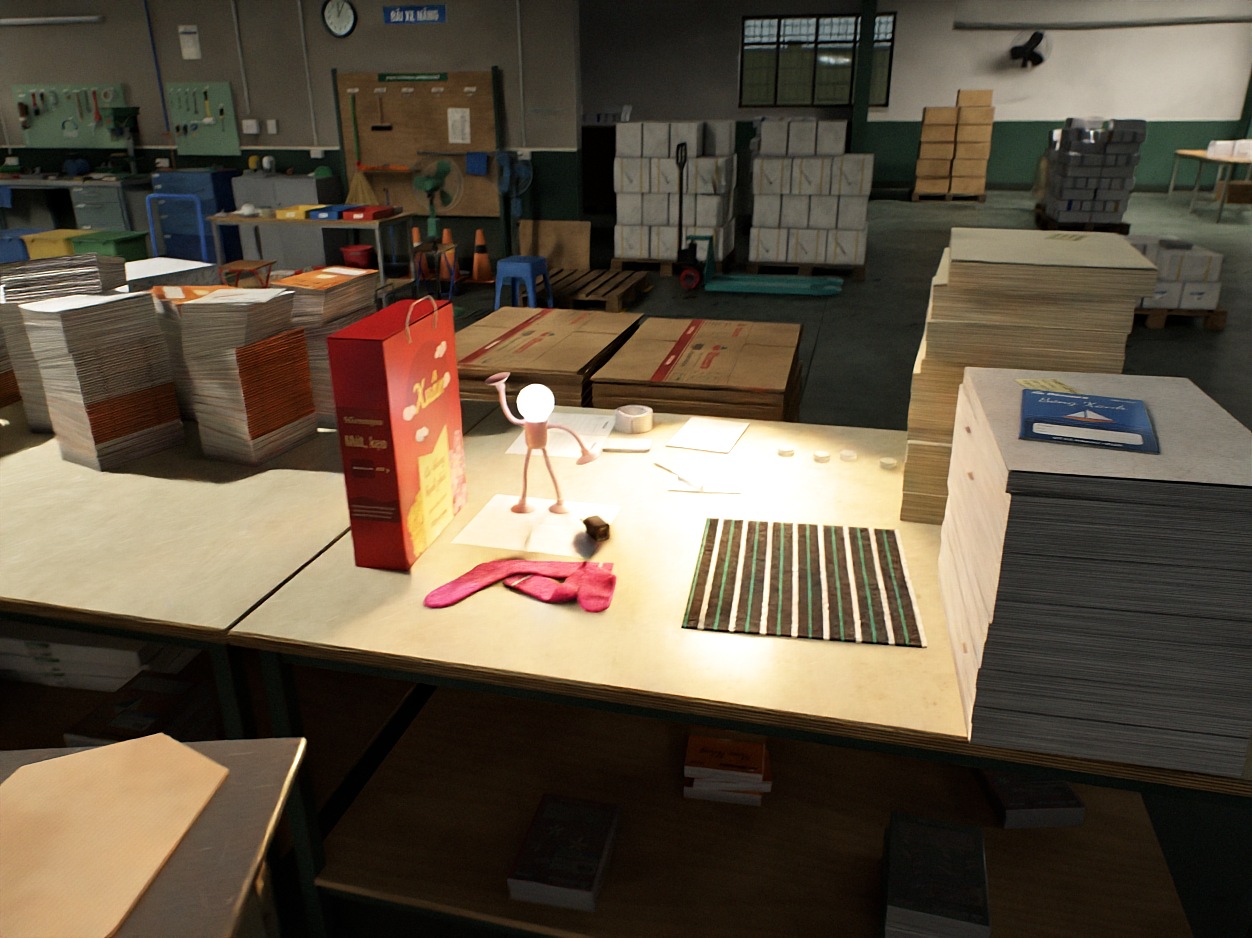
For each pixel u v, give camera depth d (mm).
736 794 2035
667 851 1916
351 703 2391
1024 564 1214
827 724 1393
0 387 2802
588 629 1624
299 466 2349
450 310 1956
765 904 1789
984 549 1331
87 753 1258
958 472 1591
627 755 2194
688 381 2892
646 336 3432
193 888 1050
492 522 2032
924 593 1730
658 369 3020
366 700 2402
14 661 2448
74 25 9276
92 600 1732
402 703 2409
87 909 1016
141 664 2384
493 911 1779
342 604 1711
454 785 2104
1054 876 1846
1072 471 1169
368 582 1787
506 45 8307
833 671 1500
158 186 9172
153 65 9221
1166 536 1165
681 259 8278
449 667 1535
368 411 1711
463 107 8498
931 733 1359
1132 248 1923
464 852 1918
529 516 2059
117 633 1756
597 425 2619
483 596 1734
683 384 2882
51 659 2428
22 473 2322
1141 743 1273
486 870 1873
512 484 2229
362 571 1829
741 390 2856
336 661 1643
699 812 2019
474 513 2077
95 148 9723
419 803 2052
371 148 8860
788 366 3042
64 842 1108
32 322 2261
